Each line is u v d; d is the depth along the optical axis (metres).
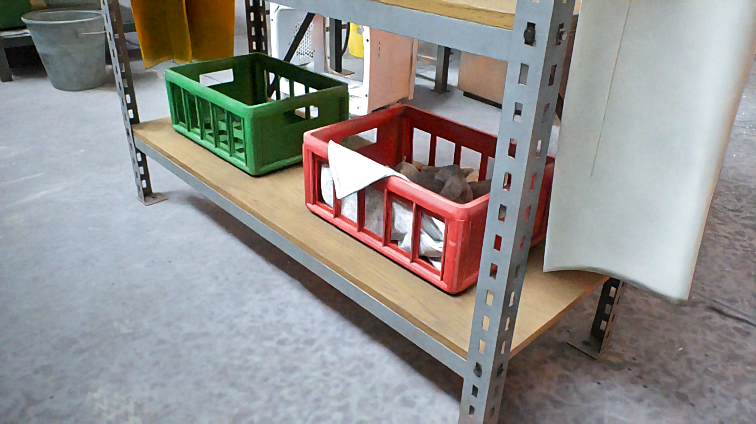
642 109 0.624
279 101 1.130
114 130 1.900
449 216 0.784
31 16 2.214
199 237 1.339
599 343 1.058
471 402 0.765
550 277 0.895
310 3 0.750
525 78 2.044
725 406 0.938
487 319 0.802
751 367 1.019
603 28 0.577
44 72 2.448
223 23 1.485
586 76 0.596
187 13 1.516
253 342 1.036
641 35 0.590
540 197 0.923
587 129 0.635
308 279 1.208
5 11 2.337
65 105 2.097
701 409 0.931
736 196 1.614
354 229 0.961
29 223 1.370
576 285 0.879
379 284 0.865
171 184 1.571
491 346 0.702
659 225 0.655
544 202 0.940
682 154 0.608
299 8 0.769
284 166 1.209
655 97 0.611
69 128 1.903
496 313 0.678
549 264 0.716
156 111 2.071
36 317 1.077
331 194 0.997
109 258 1.253
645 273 0.690
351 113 2.083
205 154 1.263
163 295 1.146
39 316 1.079
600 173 0.668
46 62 2.186
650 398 0.948
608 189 0.677
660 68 0.597
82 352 1.000
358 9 0.689
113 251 1.277
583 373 0.994
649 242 0.673
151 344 1.023
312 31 2.288
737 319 1.136
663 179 0.634
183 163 1.221
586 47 0.574
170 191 1.535
